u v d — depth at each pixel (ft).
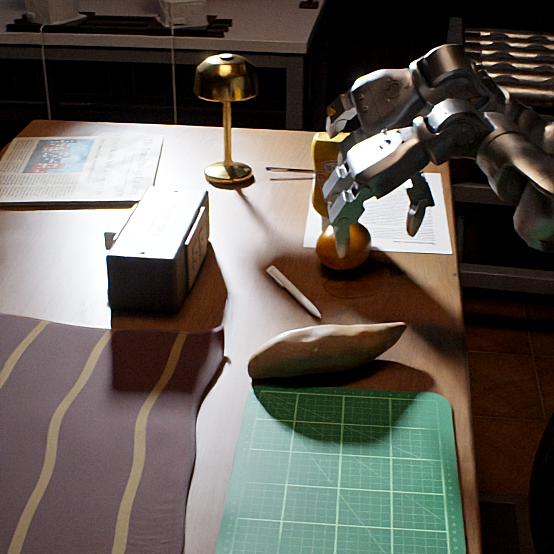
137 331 3.700
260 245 4.388
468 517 2.813
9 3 10.063
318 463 3.018
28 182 4.959
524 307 9.816
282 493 2.892
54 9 8.785
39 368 3.480
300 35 8.824
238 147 5.493
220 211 4.714
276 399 3.320
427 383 3.426
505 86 7.959
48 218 4.634
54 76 12.236
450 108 3.345
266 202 4.813
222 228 4.544
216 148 5.477
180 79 13.223
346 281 4.088
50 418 3.207
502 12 13.199
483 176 12.919
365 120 3.867
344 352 3.384
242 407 3.293
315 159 4.313
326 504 2.849
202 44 8.736
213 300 3.941
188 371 3.464
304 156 5.375
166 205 4.162
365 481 2.942
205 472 2.989
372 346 3.443
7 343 3.619
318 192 4.388
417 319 3.818
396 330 3.544
